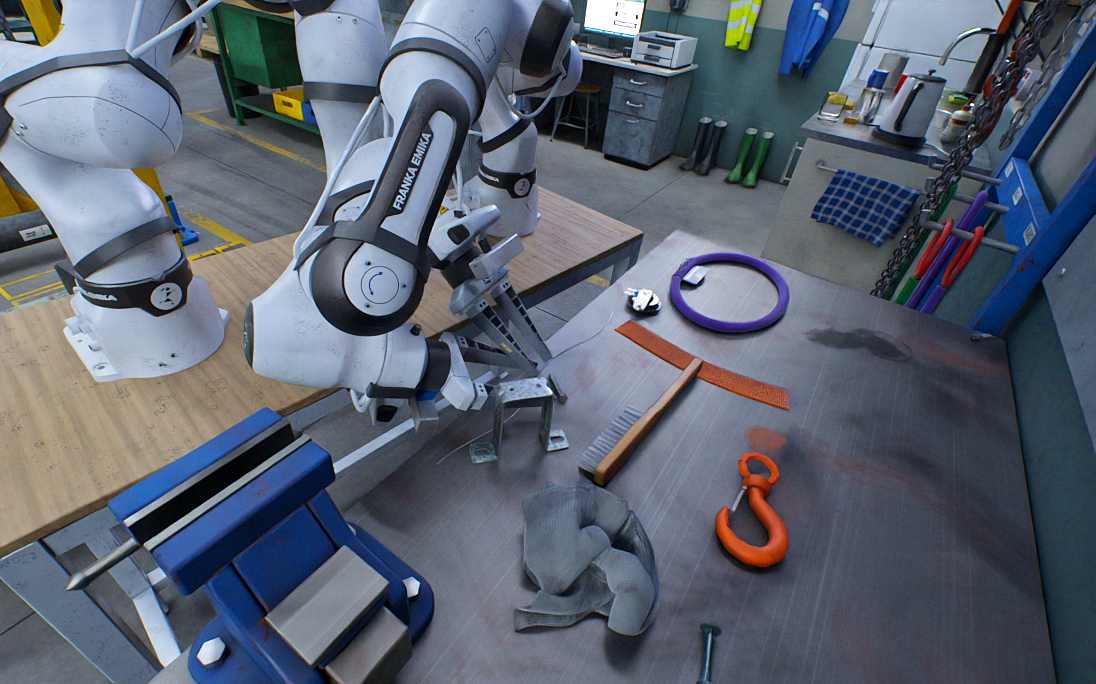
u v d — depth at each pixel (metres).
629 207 3.492
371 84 0.664
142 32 0.545
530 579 0.517
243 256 0.957
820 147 1.946
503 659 0.457
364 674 0.369
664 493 0.615
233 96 4.001
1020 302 0.935
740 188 3.988
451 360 0.631
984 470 0.690
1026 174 1.208
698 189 3.889
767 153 4.105
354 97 0.654
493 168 1.045
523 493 0.598
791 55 3.615
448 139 0.491
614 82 3.899
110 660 0.657
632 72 3.790
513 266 1.016
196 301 0.714
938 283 1.558
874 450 0.702
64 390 0.660
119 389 0.670
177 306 0.677
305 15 0.629
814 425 0.731
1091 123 1.063
